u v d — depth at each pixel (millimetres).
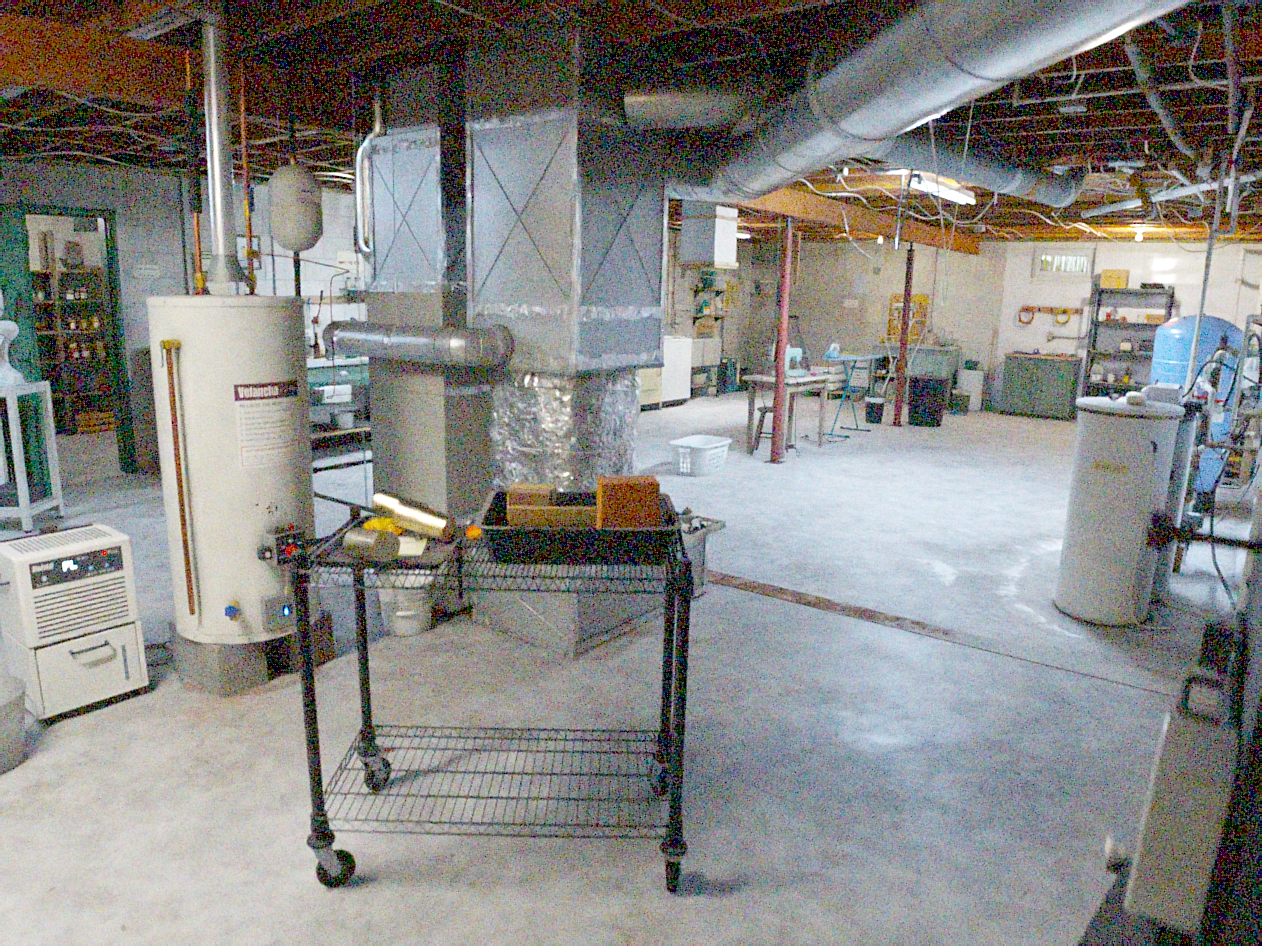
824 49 1870
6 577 2739
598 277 3287
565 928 2001
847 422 10517
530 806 2492
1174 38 2266
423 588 1918
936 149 4076
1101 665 3528
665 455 8053
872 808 2513
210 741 2781
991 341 12042
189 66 2820
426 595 3712
